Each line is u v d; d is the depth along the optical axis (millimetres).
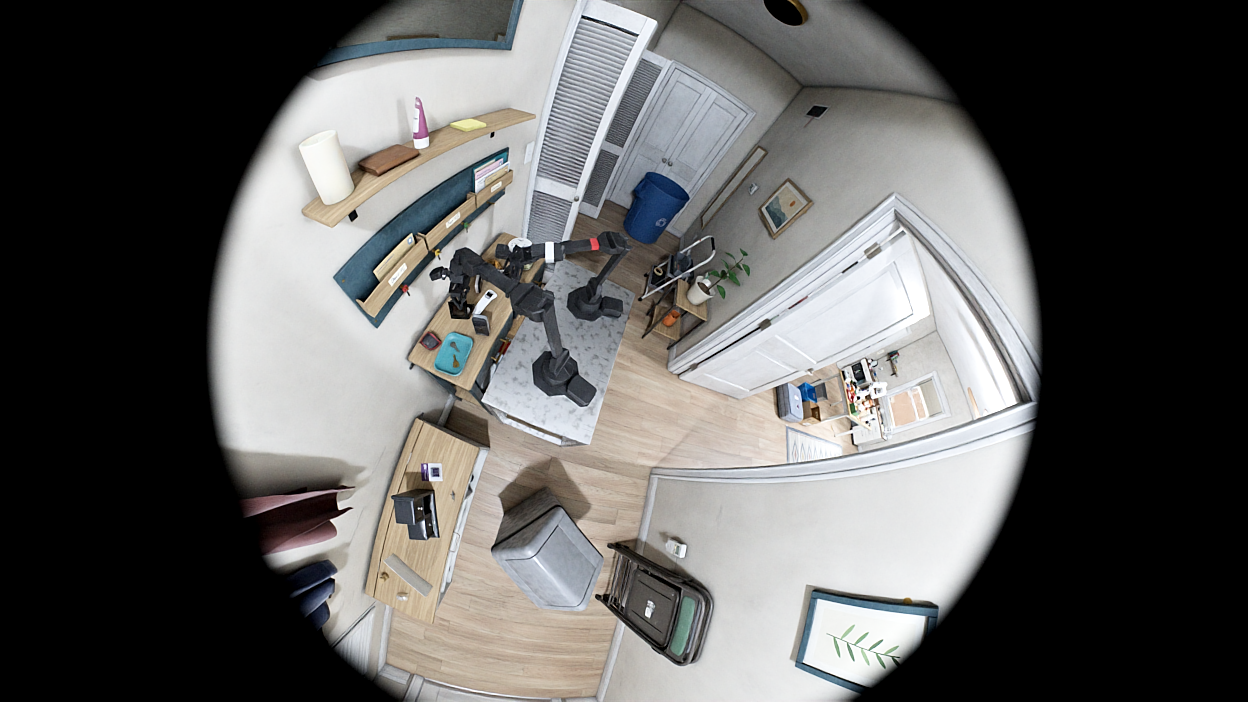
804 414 2644
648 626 719
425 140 296
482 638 652
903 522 267
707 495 1080
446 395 1190
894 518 297
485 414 1389
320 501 255
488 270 603
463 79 302
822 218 938
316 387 278
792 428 2658
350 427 417
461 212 632
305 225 160
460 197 623
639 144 2311
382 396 578
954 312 1270
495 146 640
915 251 1728
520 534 689
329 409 327
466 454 889
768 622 412
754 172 1819
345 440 393
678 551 982
